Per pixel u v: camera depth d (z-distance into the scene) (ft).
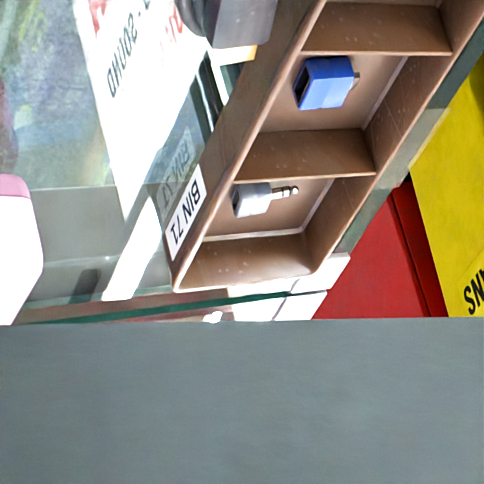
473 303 7.713
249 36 1.178
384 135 1.568
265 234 1.720
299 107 1.459
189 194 1.547
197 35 1.262
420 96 1.498
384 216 8.588
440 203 7.972
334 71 1.443
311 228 1.734
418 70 1.498
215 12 1.145
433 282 8.443
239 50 1.205
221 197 1.475
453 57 1.441
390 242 8.548
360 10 1.389
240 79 1.415
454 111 7.805
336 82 1.446
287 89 1.471
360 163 1.580
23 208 1.362
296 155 1.531
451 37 1.440
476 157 7.631
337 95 1.467
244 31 1.170
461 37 1.424
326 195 1.695
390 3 1.419
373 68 1.510
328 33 1.349
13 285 1.347
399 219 8.541
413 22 1.426
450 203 7.880
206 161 1.502
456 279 7.858
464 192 7.750
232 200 1.607
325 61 1.442
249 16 1.157
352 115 1.574
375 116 1.582
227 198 1.610
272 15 1.173
